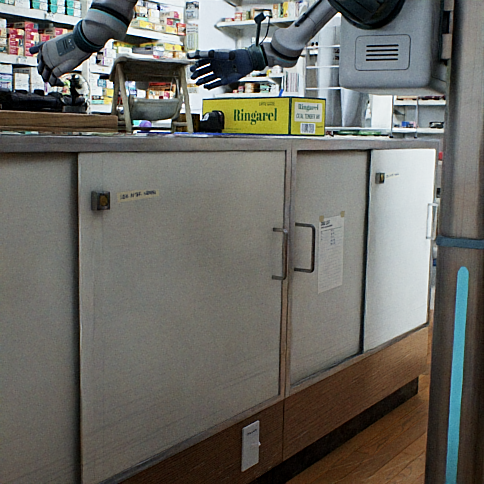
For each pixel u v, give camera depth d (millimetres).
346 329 2367
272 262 1945
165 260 1600
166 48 4372
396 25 1376
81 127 1474
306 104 2280
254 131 2353
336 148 2159
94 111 4366
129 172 1487
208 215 1707
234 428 1869
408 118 4744
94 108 3990
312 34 1849
